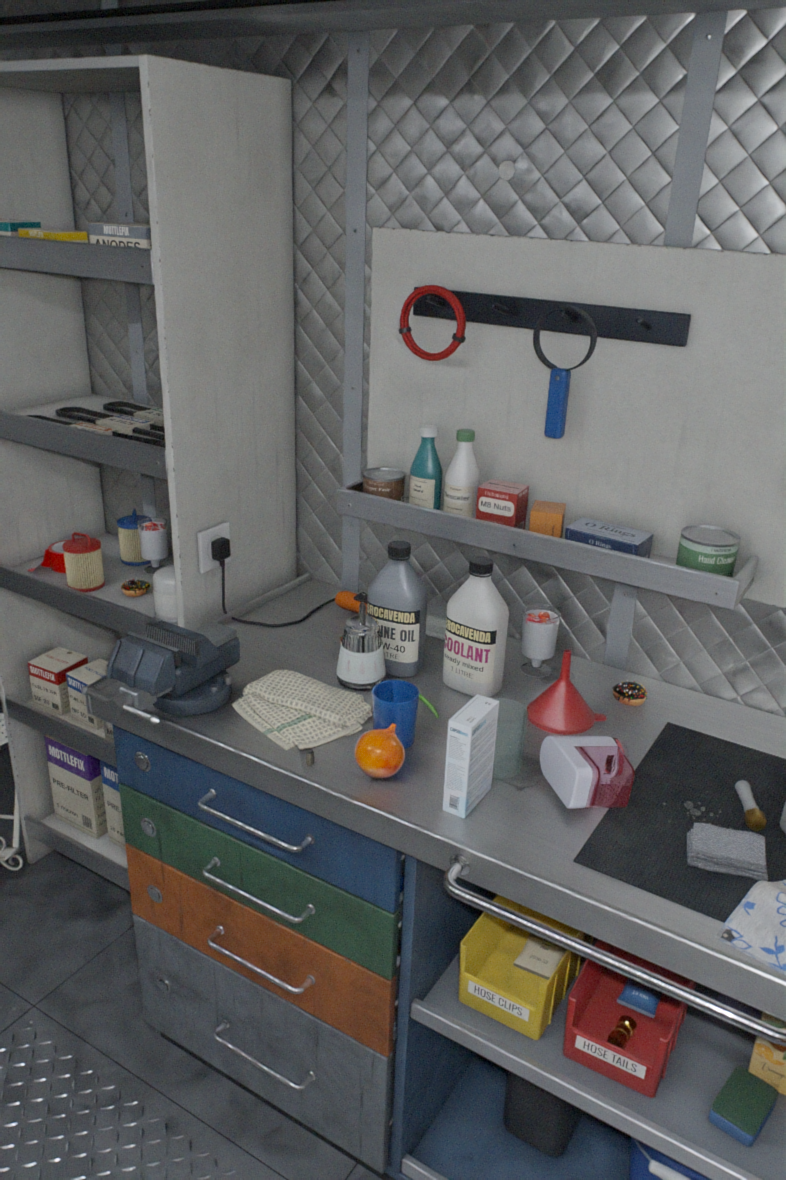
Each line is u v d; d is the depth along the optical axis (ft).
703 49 4.324
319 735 4.804
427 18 4.708
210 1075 6.231
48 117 6.443
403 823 4.159
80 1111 5.957
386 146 5.334
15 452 6.880
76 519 7.527
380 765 4.394
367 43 5.182
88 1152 5.713
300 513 6.615
